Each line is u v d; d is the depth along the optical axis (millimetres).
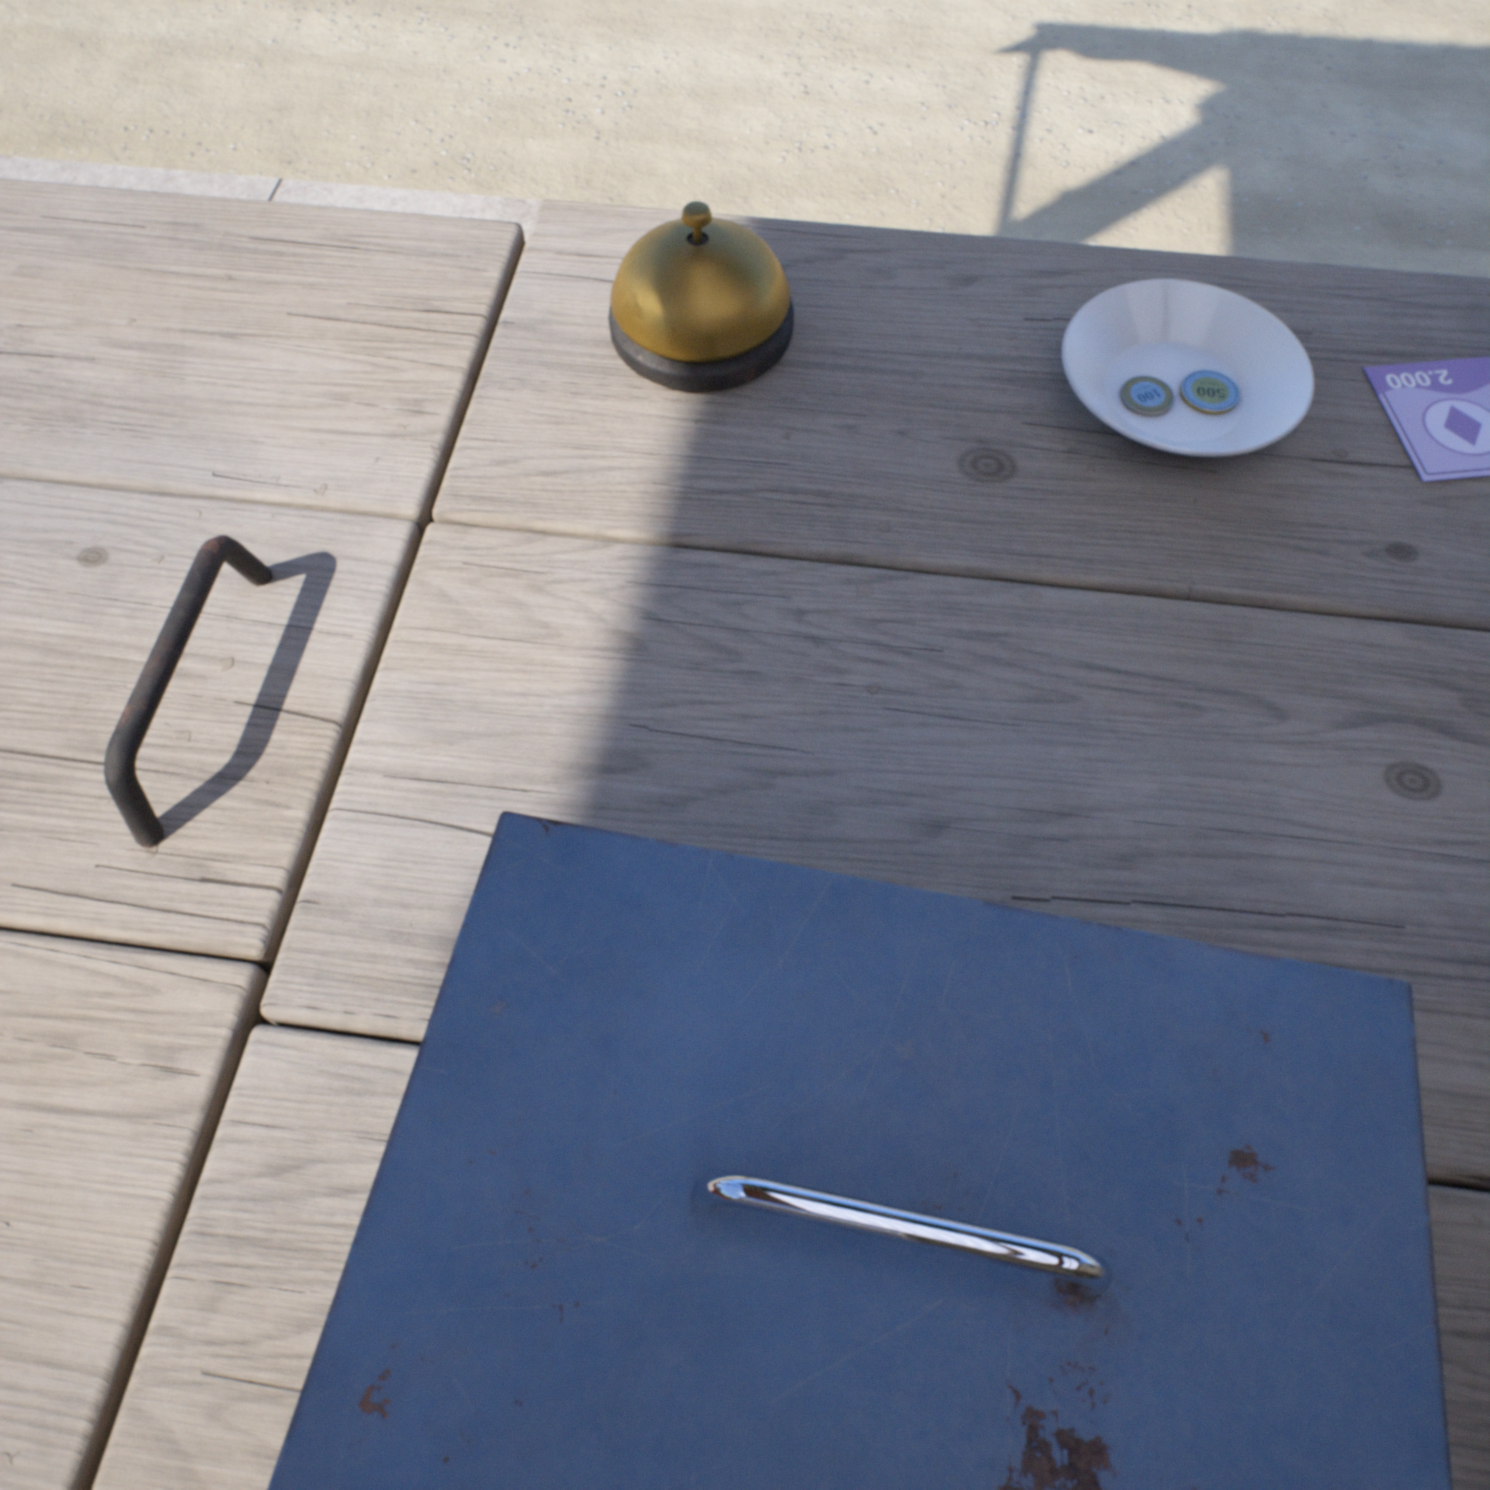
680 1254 269
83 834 423
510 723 445
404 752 439
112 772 394
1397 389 529
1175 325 535
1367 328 552
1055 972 303
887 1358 259
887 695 451
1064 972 303
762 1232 272
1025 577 481
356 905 408
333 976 396
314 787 432
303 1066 380
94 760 438
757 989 301
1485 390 529
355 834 422
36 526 495
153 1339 341
